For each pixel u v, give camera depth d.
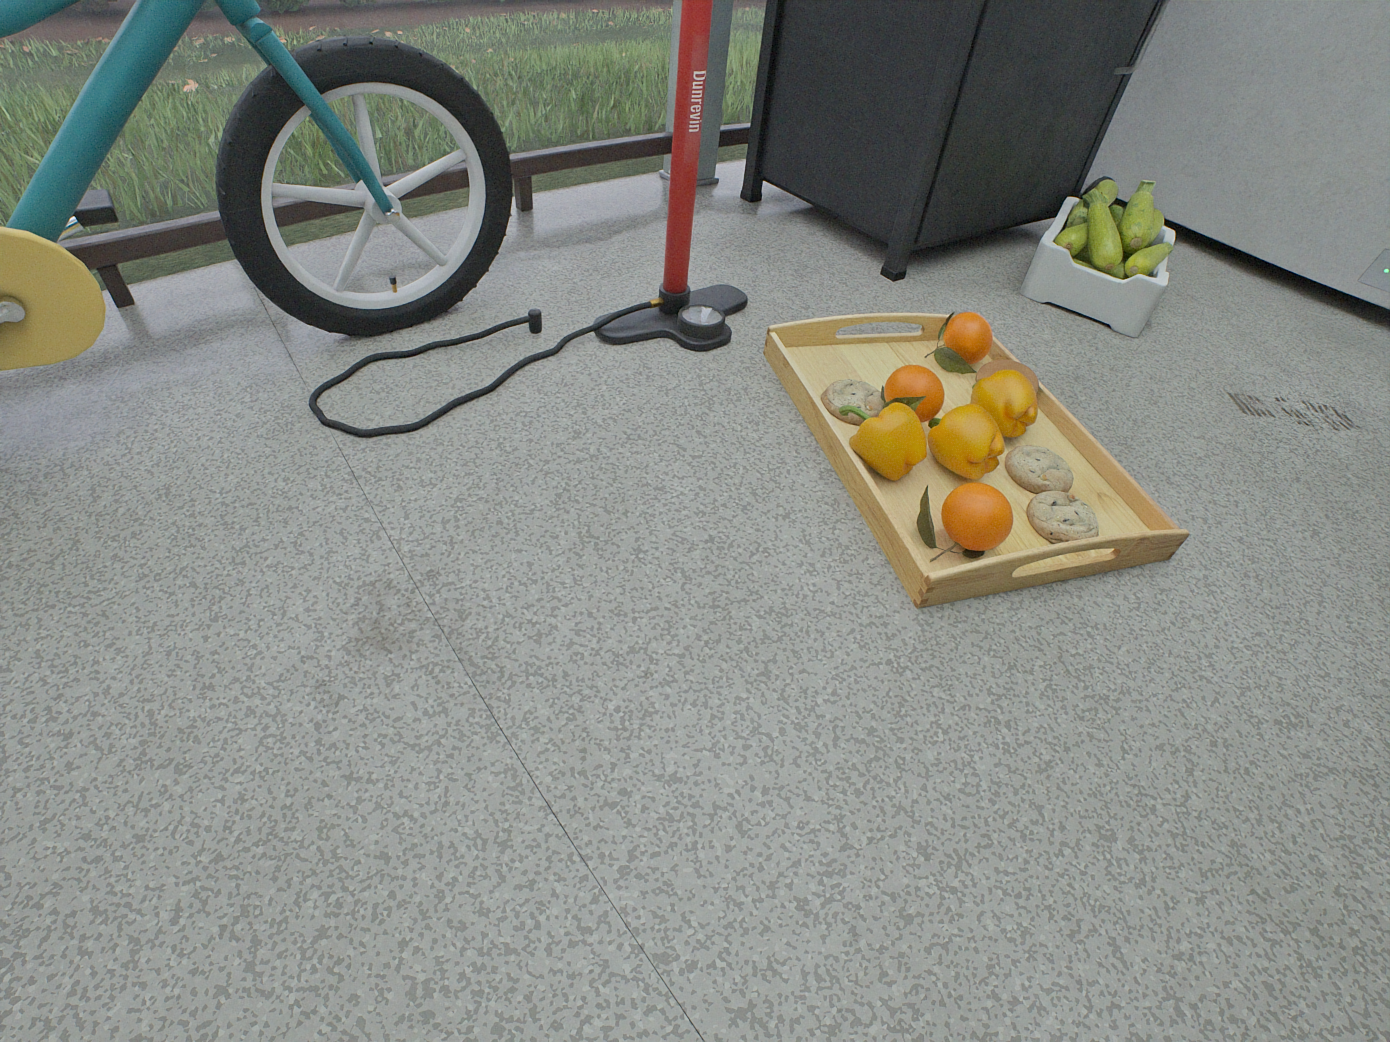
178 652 0.630
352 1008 0.449
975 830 0.571
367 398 0.918
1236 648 0.727
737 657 0.679
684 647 0.683
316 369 0.958
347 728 0.595
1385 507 0.931
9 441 0.816
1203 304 1.370
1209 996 0.486
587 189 1.484
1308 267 1.424
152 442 0.832
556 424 0.903
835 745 0.621
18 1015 0.428
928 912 0.523
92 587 0.673
